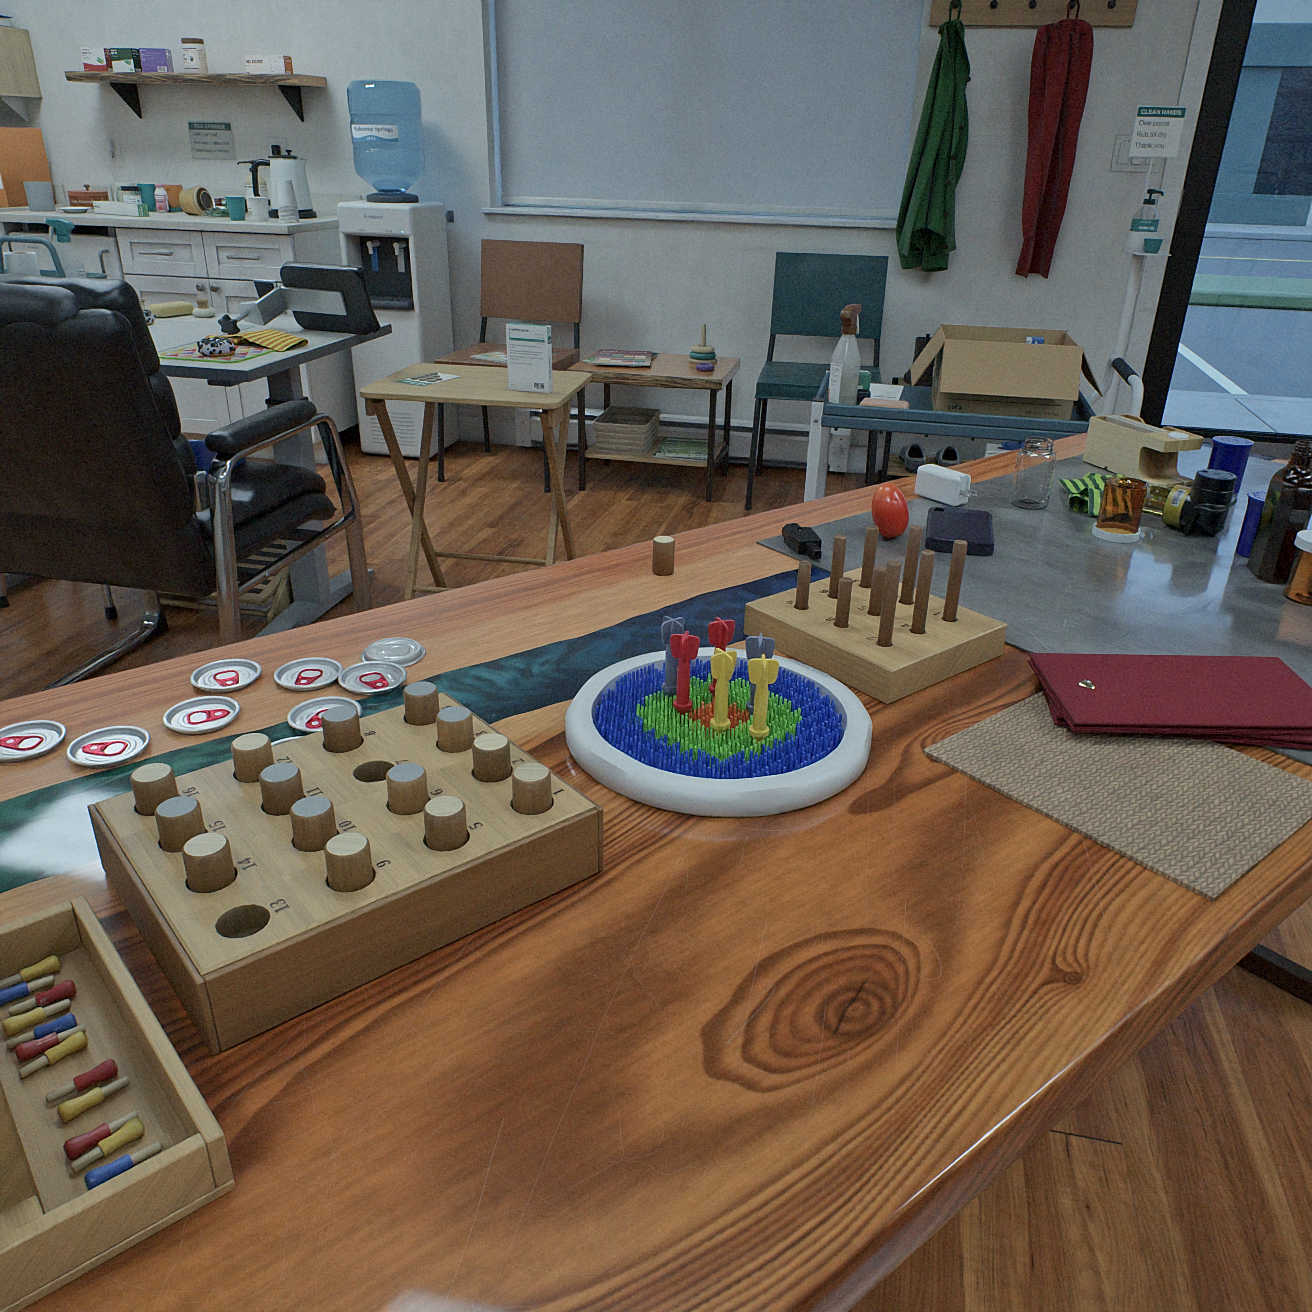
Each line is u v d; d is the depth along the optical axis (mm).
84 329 1777
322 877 609
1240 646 1048
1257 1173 1393
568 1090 544
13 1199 441
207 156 4395
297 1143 511
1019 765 835
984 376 2305
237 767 695
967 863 724
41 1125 510
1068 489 1488
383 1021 583
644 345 4333
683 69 3957
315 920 576
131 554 2055
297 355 2474
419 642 1022
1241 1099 1502
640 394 4422
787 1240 472
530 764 681
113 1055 550
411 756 730
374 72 4117
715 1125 526
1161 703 887
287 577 2902
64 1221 435
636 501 3943
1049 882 707
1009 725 893
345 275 2615
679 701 860
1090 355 3986
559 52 4024
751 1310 443
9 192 4359
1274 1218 1335
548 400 2460
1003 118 3727
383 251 4151
